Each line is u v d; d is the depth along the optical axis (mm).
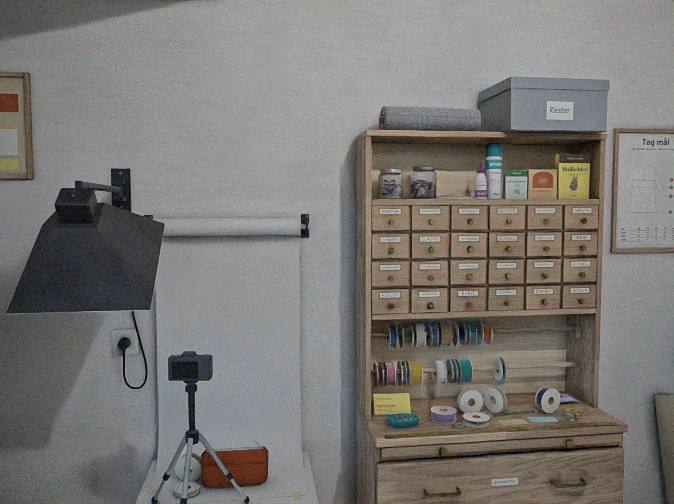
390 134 1791
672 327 2204
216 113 1913
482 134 1832
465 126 1886
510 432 1751
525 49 2048
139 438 1950
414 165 2001
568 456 1787
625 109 2116
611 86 2103
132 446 1948
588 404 1990
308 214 1975
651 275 2177
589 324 1977
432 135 1810
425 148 2002
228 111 1918
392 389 2045
